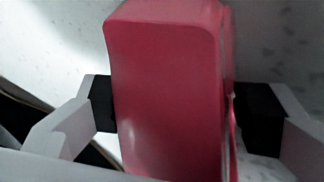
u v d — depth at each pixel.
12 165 0.063
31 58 0.195
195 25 0.064
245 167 0.113
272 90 0.078
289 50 0.080
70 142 0.087
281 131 0.071
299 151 0.067
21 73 0.221
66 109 0.088
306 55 0.078
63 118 0.084
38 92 0.217
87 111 0.091
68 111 0.087
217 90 0.066
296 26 0.076
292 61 0.081
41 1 0.152
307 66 0.079
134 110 0.080
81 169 0.059
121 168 0.187
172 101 0.070
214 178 0.070
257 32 0.083
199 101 0.067
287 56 0.081
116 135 0.169
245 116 0.077
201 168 0.070
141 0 0.088
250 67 0.090
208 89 0.066
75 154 0.090
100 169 0.058
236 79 0.096
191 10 0.071
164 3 0.080
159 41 0.071
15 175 0.060
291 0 0.073
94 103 0.092
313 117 0.085
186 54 0.066
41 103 0.224
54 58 0.174
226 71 0.073
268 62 0.086
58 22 0.151
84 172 0.058
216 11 0.069
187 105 0.068
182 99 0.068
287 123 0.068
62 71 0.175
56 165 0.061
